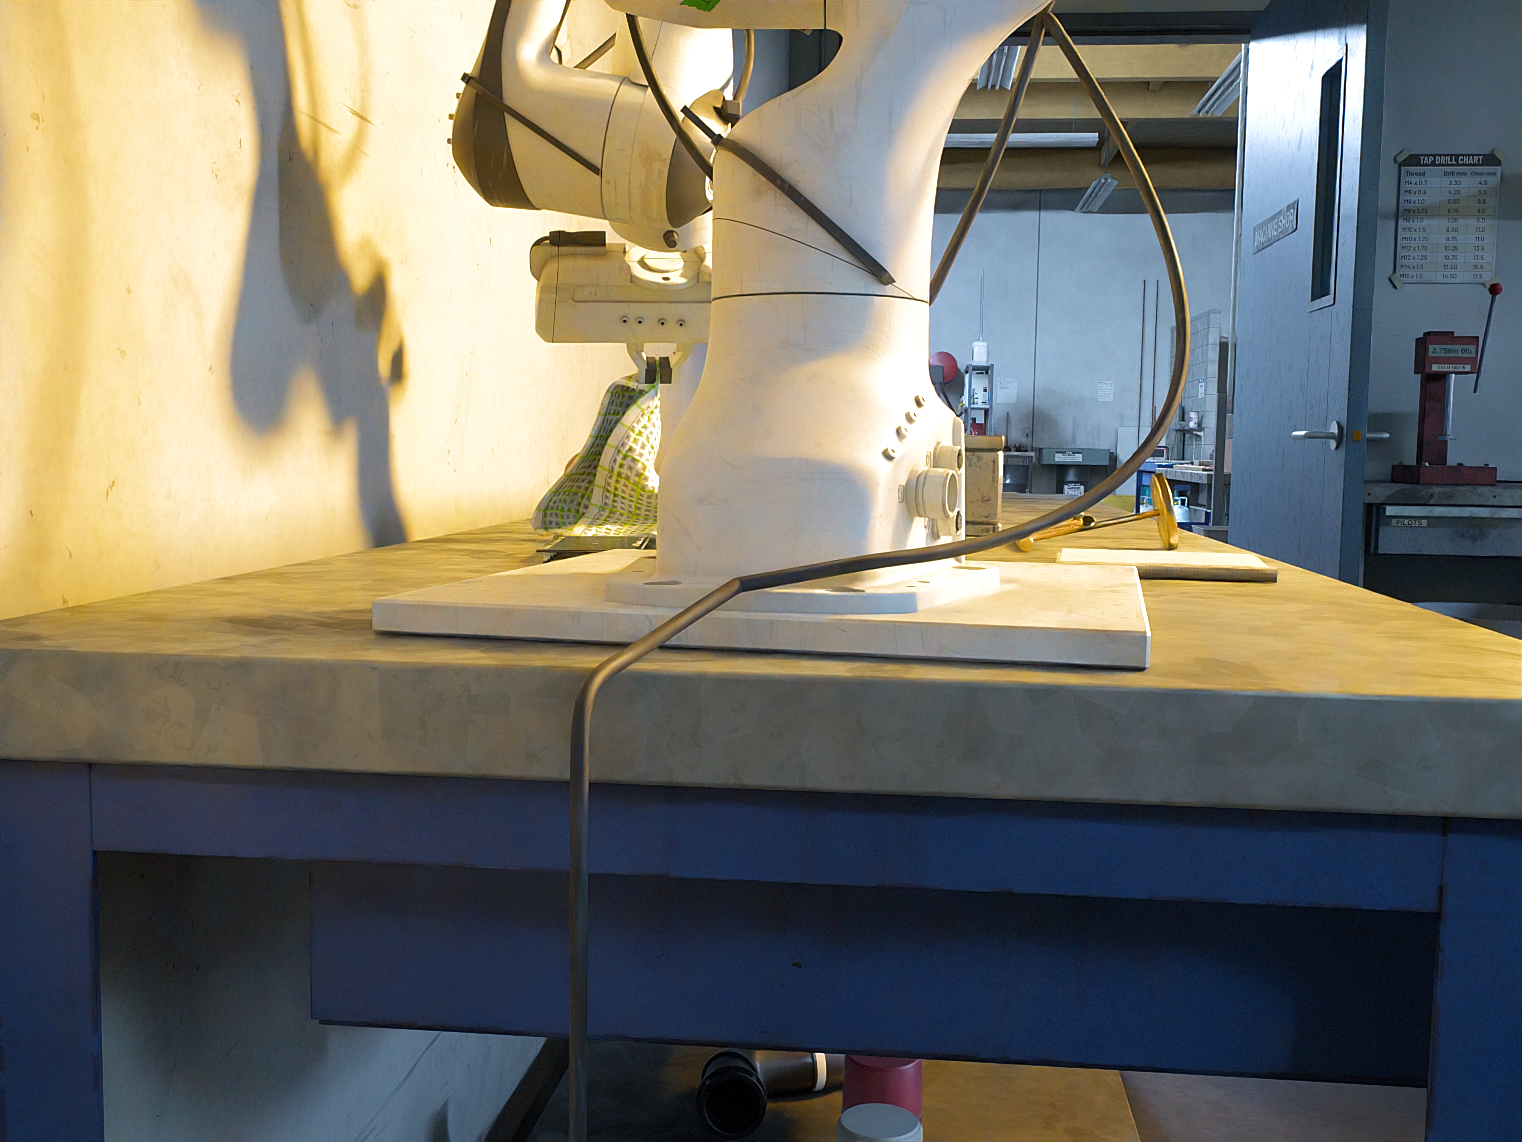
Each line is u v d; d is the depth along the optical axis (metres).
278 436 0.999
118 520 0.802
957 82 0.724
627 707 0.566
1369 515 3.838
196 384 0.885
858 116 0.697
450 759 0.575
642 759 0.567
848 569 0.615
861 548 0.639
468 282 1.407
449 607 0.640
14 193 0.704
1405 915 0.620
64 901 0.613
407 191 1.235
